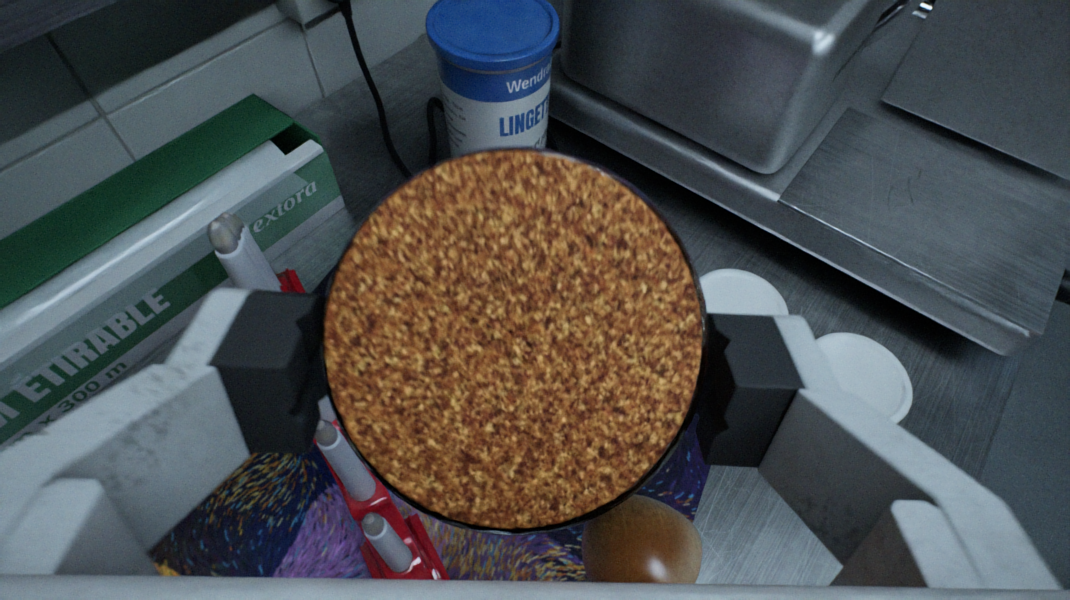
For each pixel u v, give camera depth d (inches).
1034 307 18.41
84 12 12.38
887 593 2.05
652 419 3.08
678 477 17.49
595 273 3.15
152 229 18.43
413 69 27.80
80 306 16.47
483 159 3.19
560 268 3.15
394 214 3.15
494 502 3.03
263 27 23.17
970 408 19.22
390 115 25.97
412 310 3.11
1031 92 20.21
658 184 24.26
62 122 19.38
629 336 3.12
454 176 3.18
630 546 3.99
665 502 17.07
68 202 18.21
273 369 3.01
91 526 2.31
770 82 18.40
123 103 20.55
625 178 24.38
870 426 2.99
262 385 3.08
